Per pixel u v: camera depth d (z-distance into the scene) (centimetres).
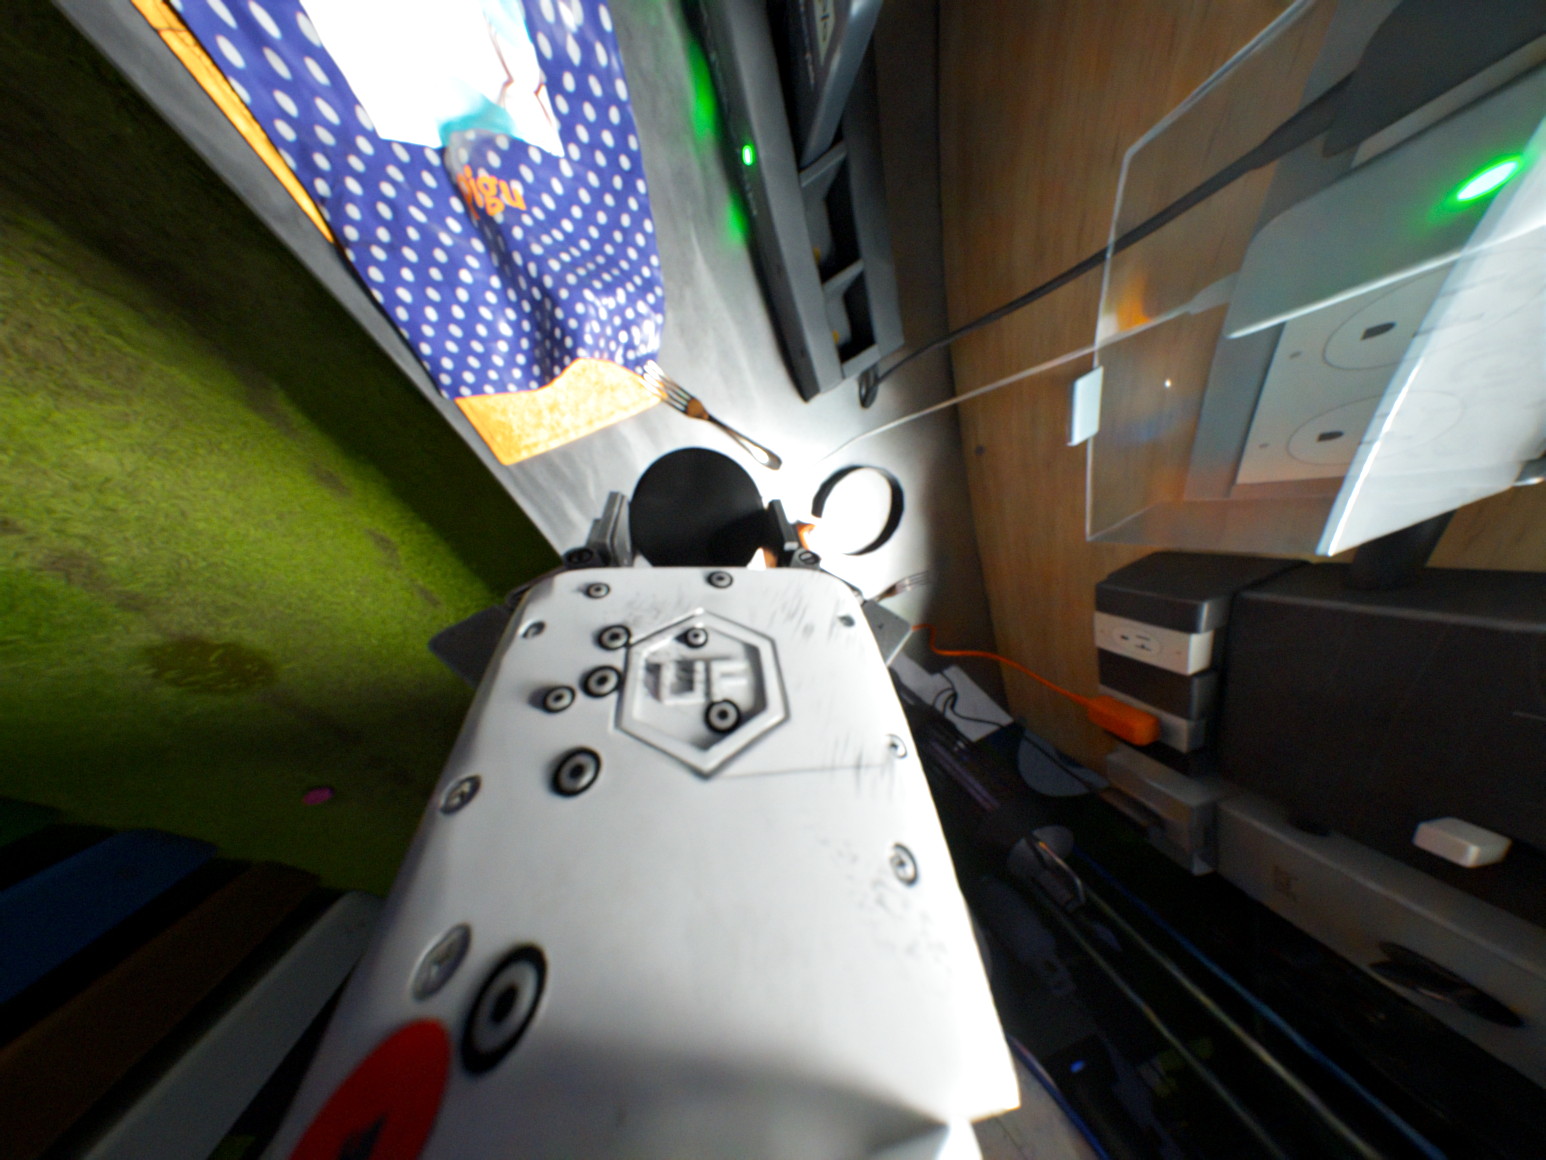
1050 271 32.3
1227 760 36.0
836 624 8.9
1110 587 33.4
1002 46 31.1
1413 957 34.9
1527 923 32.1
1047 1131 28.5
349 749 129.6
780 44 29.0
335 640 116.1
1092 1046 222.6
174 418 94.6
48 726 113.0
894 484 46.1
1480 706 24.6
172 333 90.4
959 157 35.2
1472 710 24.8
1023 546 46.9
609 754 6.0
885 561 51.8
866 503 47.7
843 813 5.8
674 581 9.2
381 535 108.0
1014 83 31.0
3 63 80.4
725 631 8.2
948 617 58.6
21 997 138.5
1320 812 33.2
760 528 15.1
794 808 5.7
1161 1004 395.0
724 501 14.8
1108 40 27.1
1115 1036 402.6
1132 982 367.9
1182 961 369.3
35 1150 105.5
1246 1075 485.6
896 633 11.8
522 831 5.3
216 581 106.2
